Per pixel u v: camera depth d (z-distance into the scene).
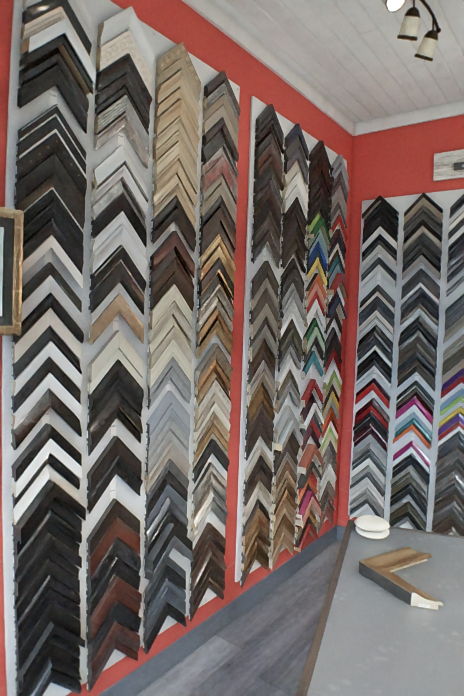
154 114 1.691
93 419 1.536
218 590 2.115
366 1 1.848
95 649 1.570
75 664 1.517
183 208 1.817
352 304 3.095
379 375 2.954
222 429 2.074
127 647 1.696
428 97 2.630
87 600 1.556
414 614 0.951
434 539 1.302
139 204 1.639
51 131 1.356
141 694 1.782
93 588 1.553
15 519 1.331
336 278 2.868
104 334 1.574
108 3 1.502
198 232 1.914
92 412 1.526
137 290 1.647
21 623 1.354
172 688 1.820
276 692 1.816
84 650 1.565
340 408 3.124
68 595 1.482
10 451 1.332
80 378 1.480
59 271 1.428
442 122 2.730
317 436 2.816
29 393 1.349
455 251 2.680
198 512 1.982
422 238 2.787
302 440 2.596
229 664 1.969
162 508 1.807
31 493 1.373
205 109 1.896
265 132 2.231
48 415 1.422
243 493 2.263
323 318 2.771
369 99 2.694
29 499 1.365
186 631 2.003
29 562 1.373
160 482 1.794
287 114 2.422
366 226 2.992
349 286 3.105
